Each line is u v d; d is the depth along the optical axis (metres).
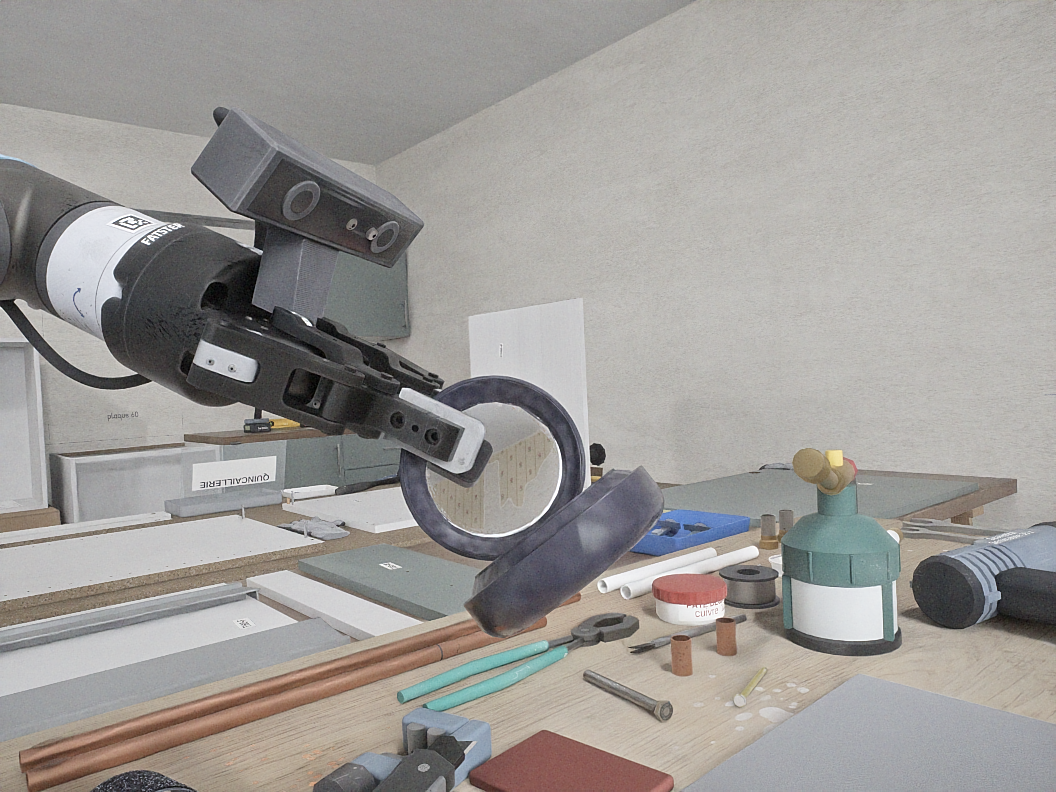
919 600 0.687
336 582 1.241
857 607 0.620
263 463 2.247
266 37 2.954
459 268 4.072
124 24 2.801
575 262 3.383
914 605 0.742
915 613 0.718
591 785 0.424
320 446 3.792
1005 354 2.093
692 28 2.840
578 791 0.418
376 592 1.136
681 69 2.888
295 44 3.024
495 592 0.221
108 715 0.570
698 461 2.915
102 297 0.327
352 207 0.323
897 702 0.515
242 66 3.204
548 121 3.475
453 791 0.441
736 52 2.700
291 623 0.992
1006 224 2.076
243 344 0.270
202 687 0.616
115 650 0.917
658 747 0.482
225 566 1.475
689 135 2.874
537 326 2.360
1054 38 1.971
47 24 2.775
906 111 2.263
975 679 0.563
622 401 3.205
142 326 0.313
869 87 2.344
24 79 3.234
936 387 2.236
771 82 2.600
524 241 3.646
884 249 2.333
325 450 3.809
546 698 0.564
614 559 0.218
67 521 3.240
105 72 3.202
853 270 2.411
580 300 2.218
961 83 2.145
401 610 1.082
